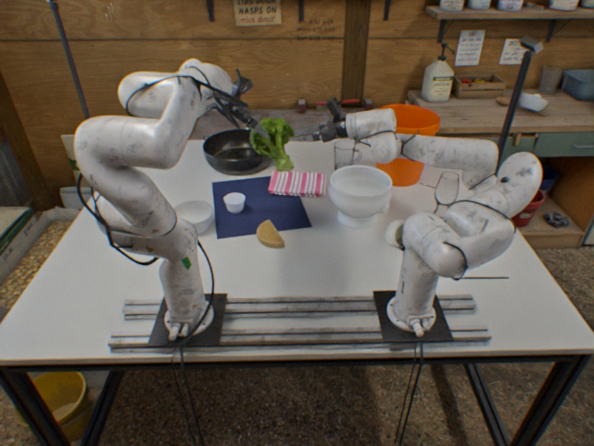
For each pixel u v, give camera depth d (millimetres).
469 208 963
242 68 2662
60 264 1368
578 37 2647
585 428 1852
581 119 2381
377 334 1091
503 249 926
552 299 1249
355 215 1479
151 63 2620
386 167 1735
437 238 912
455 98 2655
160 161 700
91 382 1972
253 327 1160
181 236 930
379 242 1467
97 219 832
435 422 1871
